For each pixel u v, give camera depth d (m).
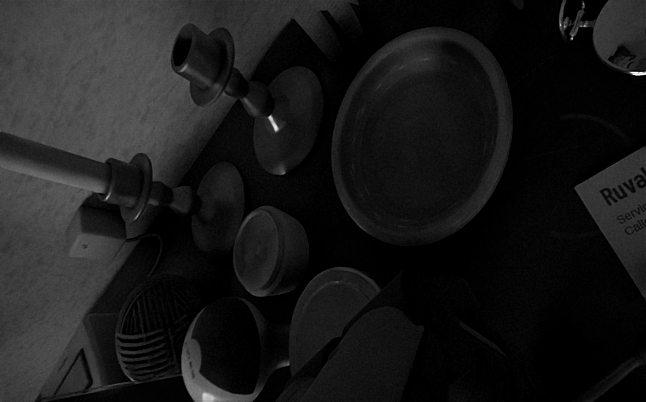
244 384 0.195
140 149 0.395
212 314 0.205
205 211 0.349
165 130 0.394
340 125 0.256
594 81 0.190
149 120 0.376
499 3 0.229
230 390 0.192
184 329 0.304
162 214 0.447
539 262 0.192
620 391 0.164
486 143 0.209
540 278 0.190
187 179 0.425
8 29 0.267
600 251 0.177
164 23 0.317
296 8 0.255
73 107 0.329
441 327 0.057
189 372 0.196
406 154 0.242
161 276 0.327
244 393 0.197
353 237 0.267
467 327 0.069
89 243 0.403
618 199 0.174
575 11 0.202
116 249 0.431
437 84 0.237
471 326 0.102
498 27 0.227
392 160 0.248
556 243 0.188
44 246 0.423
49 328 0.534
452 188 0.219
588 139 0.188
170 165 0.431
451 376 0.053
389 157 0.250
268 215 0.268
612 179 0.177
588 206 0.181
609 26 0.180
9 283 0.436
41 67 0.294
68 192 0.388
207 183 0.372
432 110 0.236
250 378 0.197
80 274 0.486
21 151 0.227
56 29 0.281
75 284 0.495
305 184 0.306
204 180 0.382
